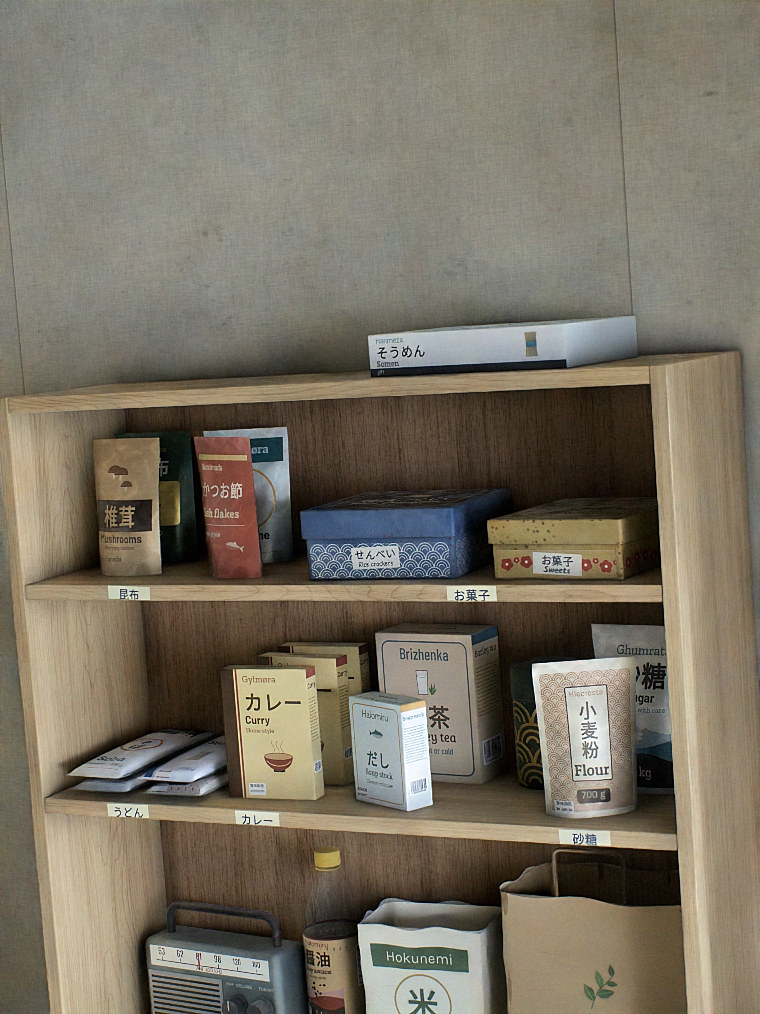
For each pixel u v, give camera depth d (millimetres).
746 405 2482
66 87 2859
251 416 2781
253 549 2565
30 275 2926
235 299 2781
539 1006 2531
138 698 2891
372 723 2517
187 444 2768
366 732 2529
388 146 2651
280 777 2590
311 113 2695
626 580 2321
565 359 2323
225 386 2510
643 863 2607
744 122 2440
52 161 2885
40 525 2695
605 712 2399
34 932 3073
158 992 2840
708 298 2487
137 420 2864
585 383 2282
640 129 2498
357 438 2713
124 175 2835
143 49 2796
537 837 2379
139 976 2881
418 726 2490
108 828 2821
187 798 2633
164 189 2809
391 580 2458
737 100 2441
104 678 2818
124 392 2557
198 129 2774
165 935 2848
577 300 2562
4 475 2652
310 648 2725
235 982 2766
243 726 2601
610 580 2330
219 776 2666
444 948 2603
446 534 2424
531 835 2382
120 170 2837
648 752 2480
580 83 2525
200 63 2759
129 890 2863
